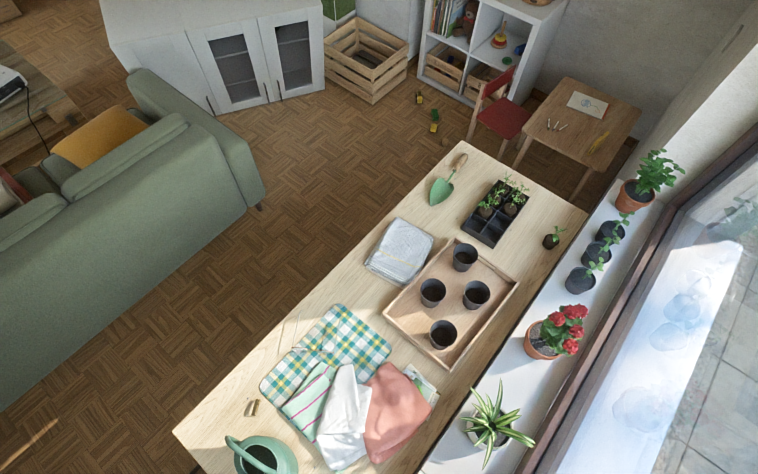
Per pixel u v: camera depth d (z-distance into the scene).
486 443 1.005
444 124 2.868
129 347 2.029
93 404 1.892
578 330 0.994
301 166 2.648
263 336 2.070
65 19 3.417
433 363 1.274
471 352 1.294
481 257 1.431
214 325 2.095
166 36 2.138
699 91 1.487
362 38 3.113
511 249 1.489
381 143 2.764
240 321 2.108
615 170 2.680
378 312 1.356
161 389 1.931
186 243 2.023
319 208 2.481
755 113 1.138
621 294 1.243
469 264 1.352
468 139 2.710
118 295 1.862
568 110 2.274
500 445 1.004
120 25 2.125
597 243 1.334
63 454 1.786
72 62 3.135
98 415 1.868
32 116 2.296
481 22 2.521
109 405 1.891
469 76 2.804
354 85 2.932
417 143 2.770
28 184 1.998
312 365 1.261
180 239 1.973
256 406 1.182
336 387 1.205
